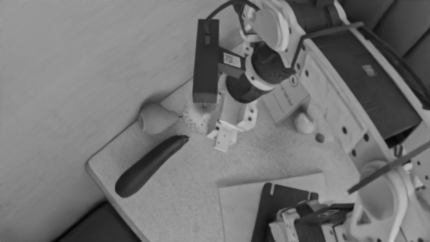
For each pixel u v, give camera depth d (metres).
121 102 0.551
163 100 0.676
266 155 0.644
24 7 0.237
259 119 0.674
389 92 0.201
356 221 0.210
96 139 0.581
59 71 0.356
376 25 1.101
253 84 0.380
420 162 0.197
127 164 0.615
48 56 0.319
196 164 0.626
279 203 0.584
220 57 0.359
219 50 0.362
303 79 0.245
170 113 0.625
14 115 0.338
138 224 0.570
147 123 0.586
